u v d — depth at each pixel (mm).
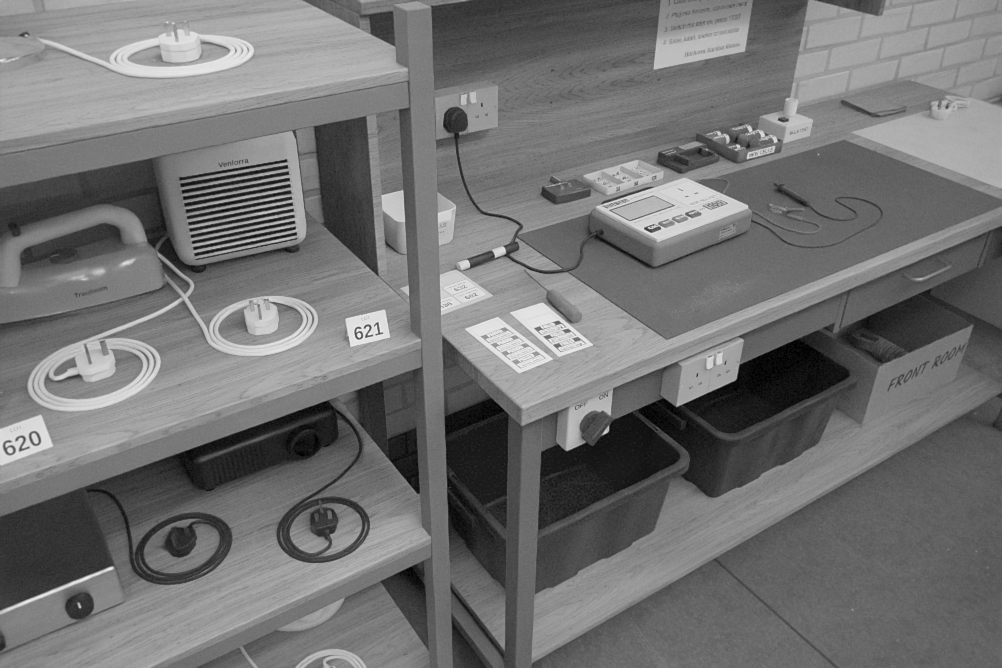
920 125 2307
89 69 1063
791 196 1893
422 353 1310
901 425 2452
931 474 2502
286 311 1360
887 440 2396
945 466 2532
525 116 1889
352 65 1088
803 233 1756
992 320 3175
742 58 2181
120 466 1114
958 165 2078
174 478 1637
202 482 1573
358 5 1337
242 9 1325
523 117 1887
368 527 1531
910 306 2698
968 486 2462
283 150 1409
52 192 1445
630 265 1638
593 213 1706
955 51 2735
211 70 1051
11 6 1293
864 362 2380
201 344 1280
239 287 1419
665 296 1544
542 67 1854
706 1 2025
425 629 2035
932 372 2528
